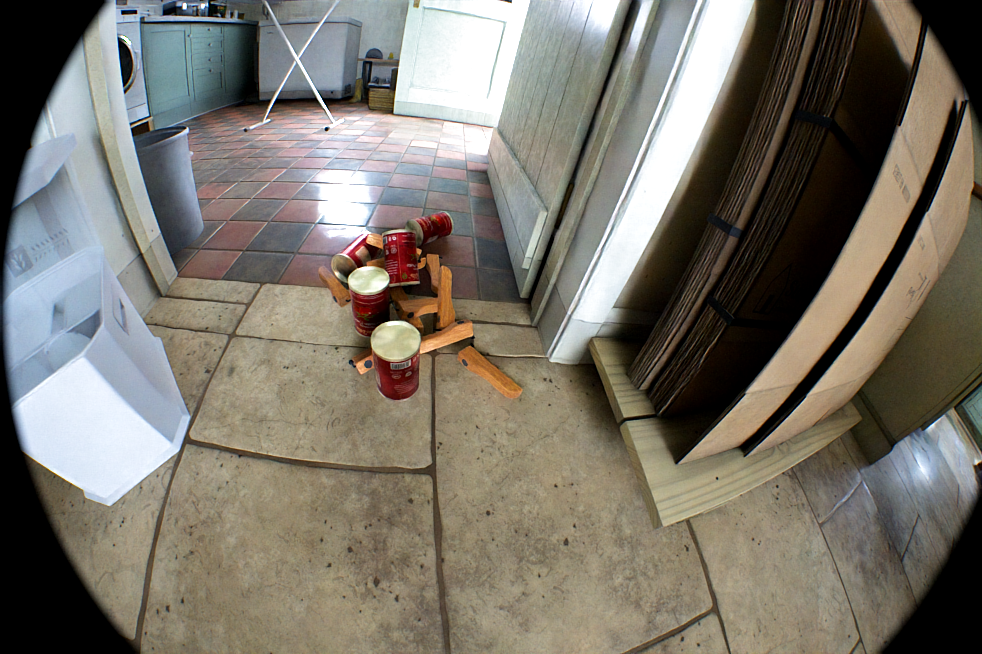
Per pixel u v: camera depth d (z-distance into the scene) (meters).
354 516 0.324
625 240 0.431
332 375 0.469
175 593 0.153
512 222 0.771
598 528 0.384
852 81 0.154
